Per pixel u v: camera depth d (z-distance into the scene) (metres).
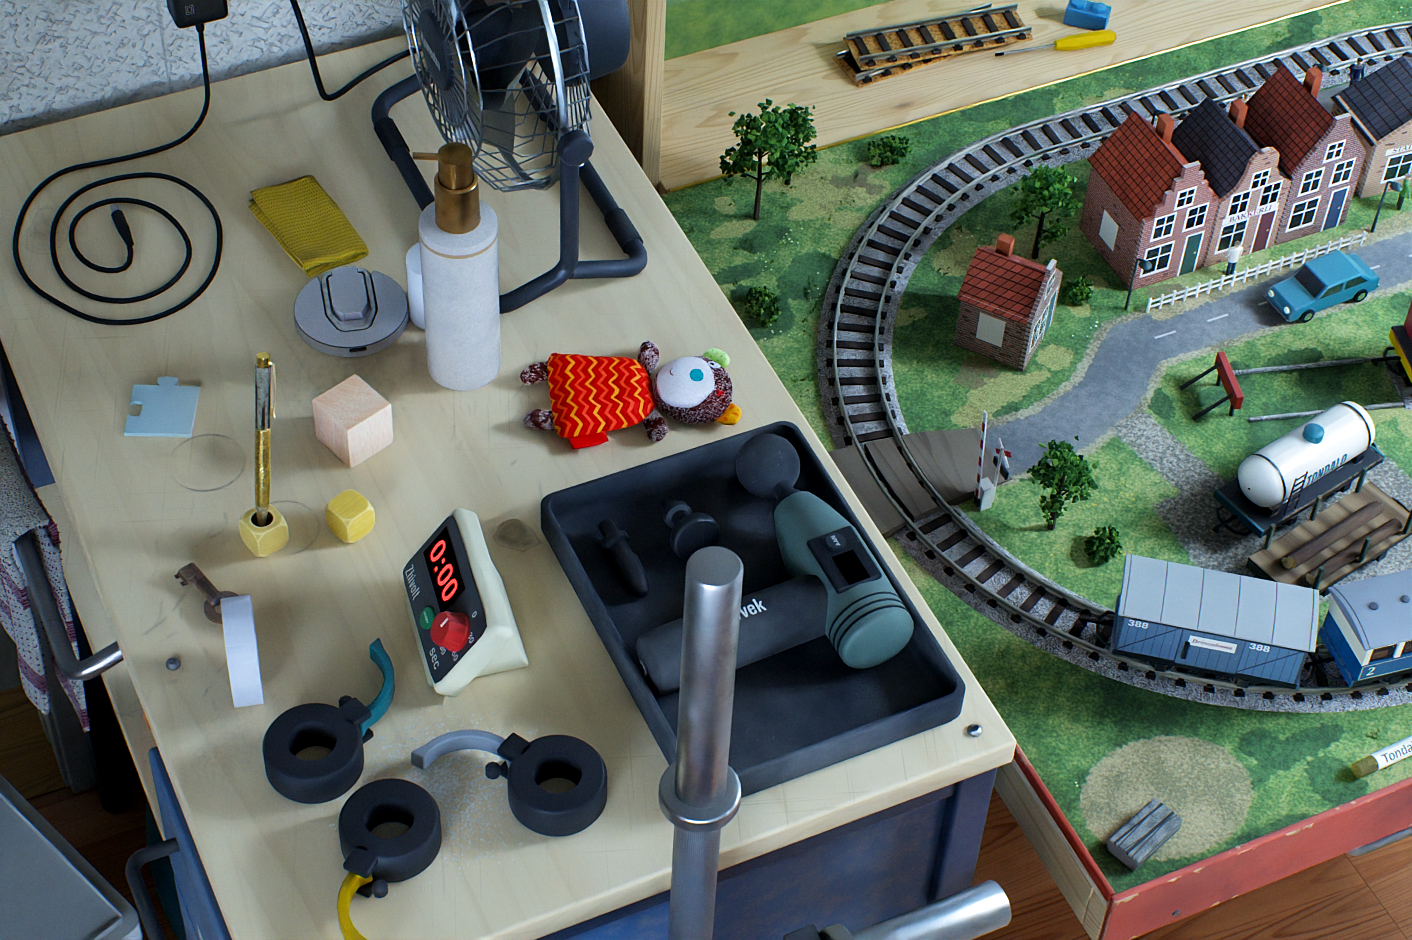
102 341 1.902
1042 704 1.858
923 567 1.941
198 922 1.747
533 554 1.779
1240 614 1.815
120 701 2.145
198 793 1.635
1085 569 1.946
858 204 2.213
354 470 1.825
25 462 2.273
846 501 1.784
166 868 2.308
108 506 1.794
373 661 1.711
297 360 1.896
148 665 1.702
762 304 2.101
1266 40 2.386
